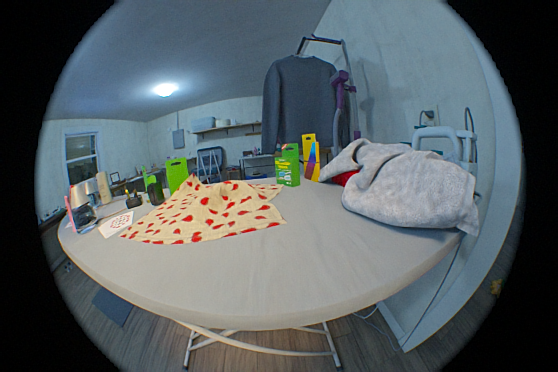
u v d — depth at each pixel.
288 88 0.861
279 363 0.401
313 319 0.071
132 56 0.670
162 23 0.493
